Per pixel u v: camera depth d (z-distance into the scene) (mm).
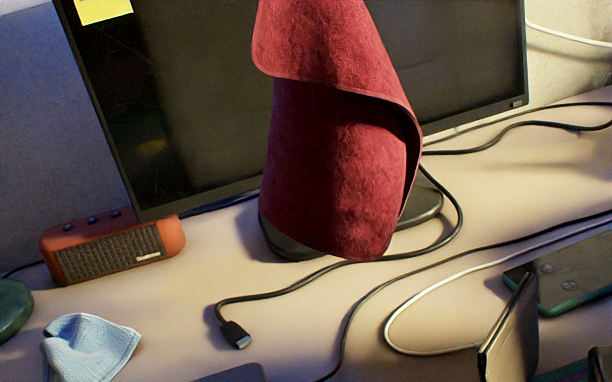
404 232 753
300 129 509
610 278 596
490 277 650
